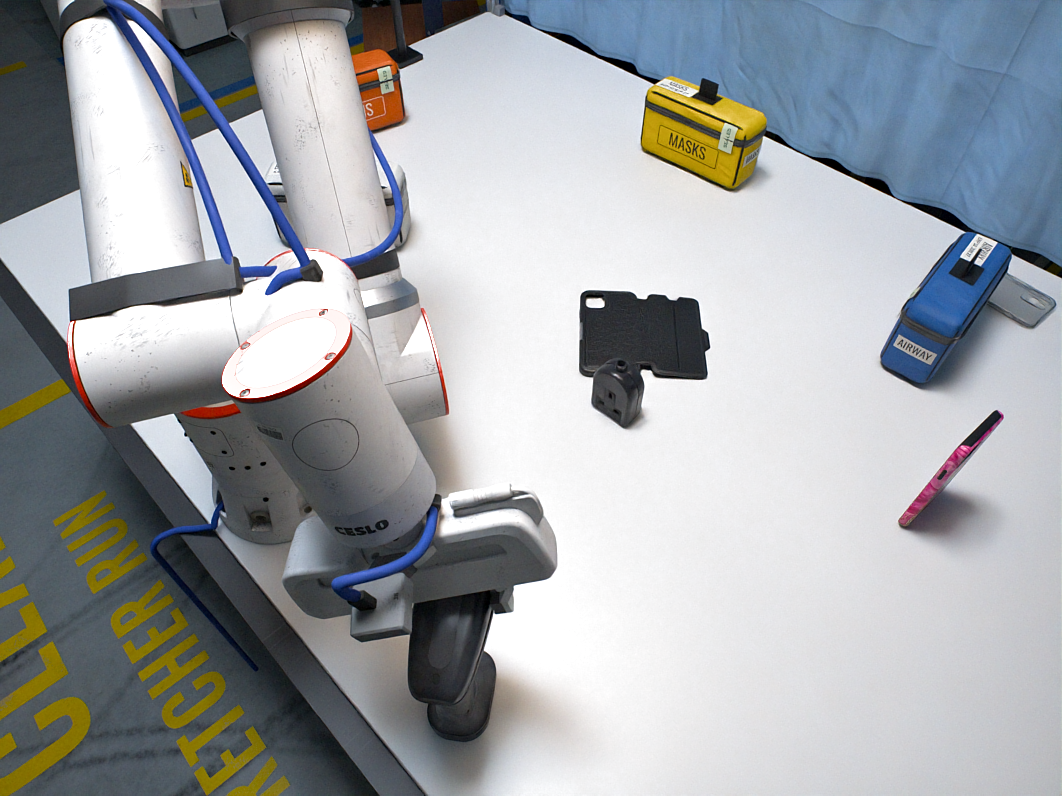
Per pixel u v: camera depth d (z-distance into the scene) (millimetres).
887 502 848
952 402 940
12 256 1122
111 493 1699
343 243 688
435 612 577
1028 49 982
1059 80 964
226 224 1168
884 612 765
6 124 2689
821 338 1010
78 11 553
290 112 655
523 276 1090
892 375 969
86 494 1697
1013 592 778
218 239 495
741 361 984
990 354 992
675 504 847
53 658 1458
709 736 690
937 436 906
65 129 2665
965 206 1157
